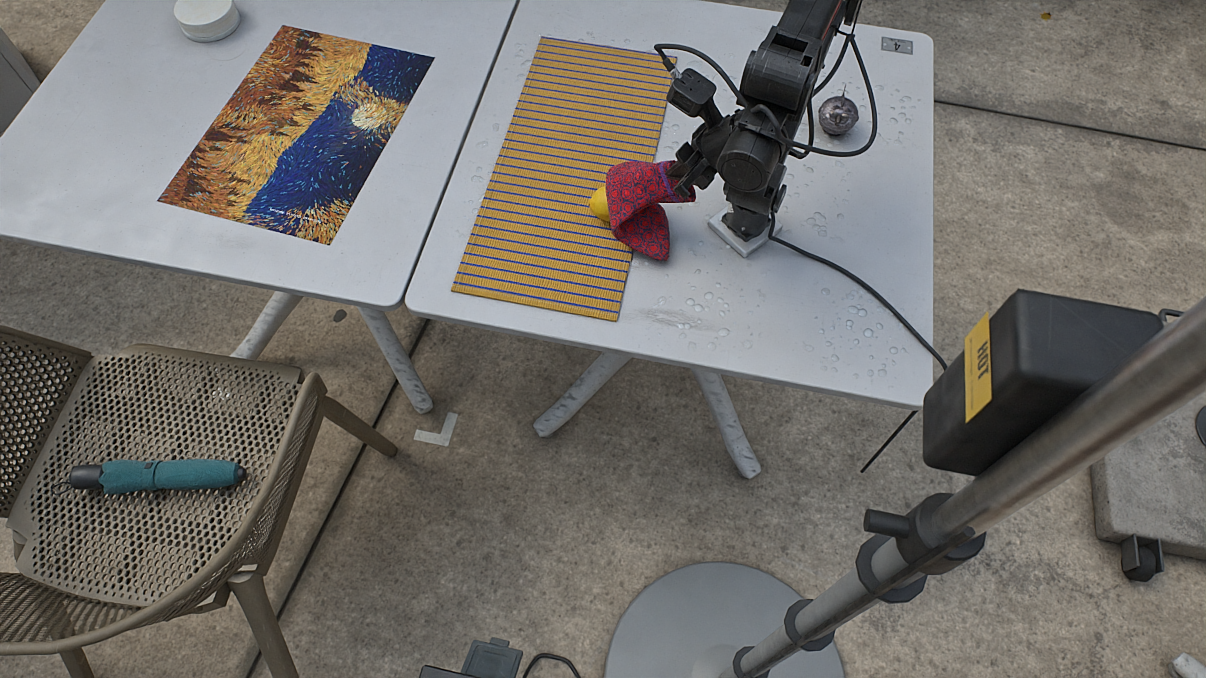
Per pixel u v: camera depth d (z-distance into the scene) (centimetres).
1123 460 172.4
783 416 186.3
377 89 135.2
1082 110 234.8
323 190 124.4
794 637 95.5
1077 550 171.1
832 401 188.2
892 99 134.6
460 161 127.5
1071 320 43.9
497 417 185.9
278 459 111.6
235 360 143.7
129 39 141.3
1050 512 175.2
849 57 139.6
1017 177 222.0
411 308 114.1
